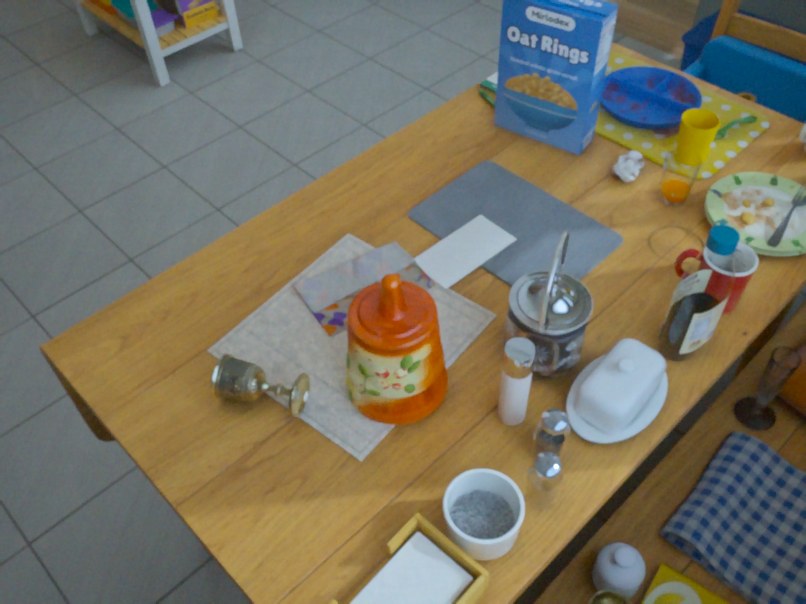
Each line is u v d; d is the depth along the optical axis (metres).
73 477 1.910
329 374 1.169
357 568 0.967
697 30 2.634
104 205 2.609
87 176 2.717
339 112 2.938
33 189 2.677
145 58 3.245
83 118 2.960
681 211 1.397
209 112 2.963
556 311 1.070
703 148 1.441
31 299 2.323
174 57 3.244
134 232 2.512
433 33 3.316
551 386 1.145
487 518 0.988
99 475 1.912
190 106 2.994
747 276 1.164
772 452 1.364
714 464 1.350
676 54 3.147
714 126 1.444
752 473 1.331
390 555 0.956
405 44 3.261
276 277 1.314
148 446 1.095
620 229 1.370
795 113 1.805
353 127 2.870
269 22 3.422
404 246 1.356
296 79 3.102
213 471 1.065
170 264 2.407
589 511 1.009
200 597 1.699
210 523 1.013
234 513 1.022
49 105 3.027
